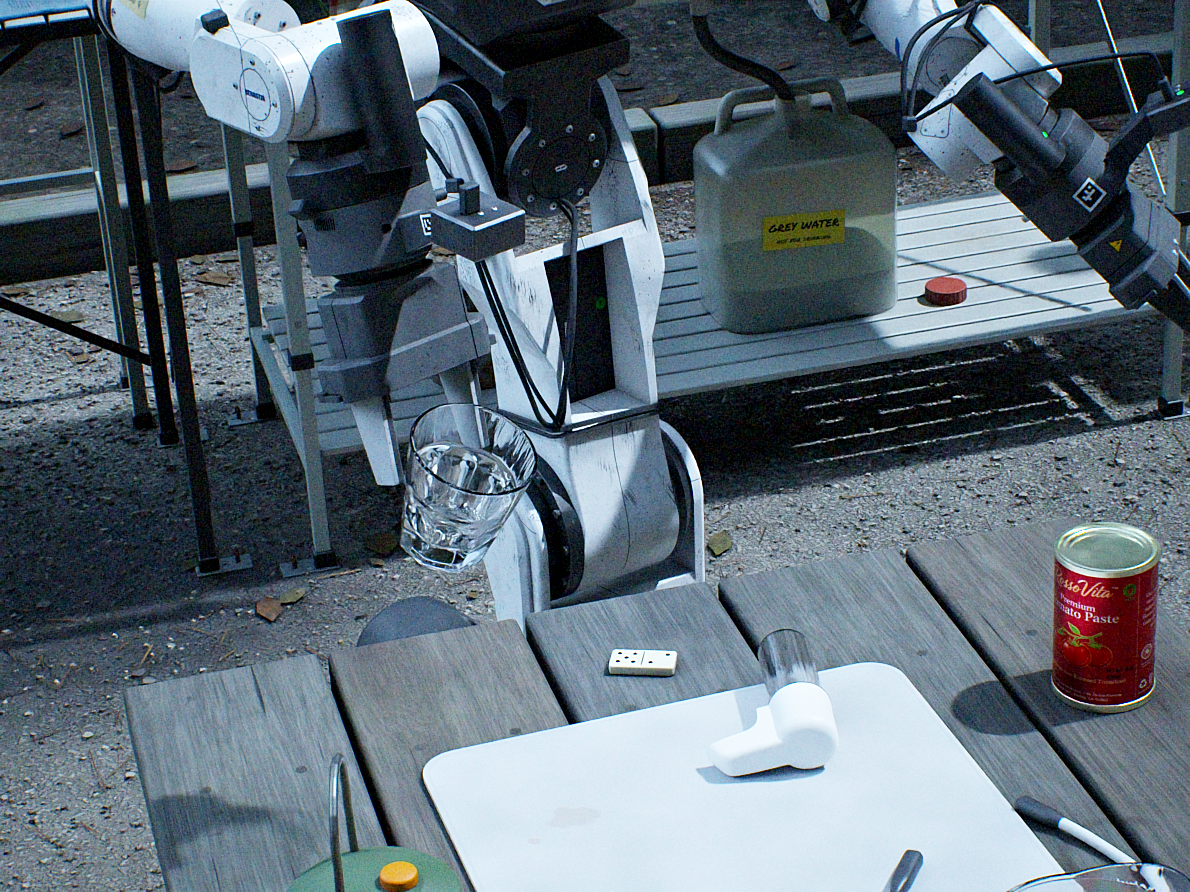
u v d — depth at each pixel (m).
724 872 1.811
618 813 1.878
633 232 2.454
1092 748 1.924
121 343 4.284
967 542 2.193
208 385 4.314
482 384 3.826
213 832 1.894
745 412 4.123
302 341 3.620
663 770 1.922
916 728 1.951
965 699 1.989
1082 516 3.780
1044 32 4.262
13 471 4.087
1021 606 2.100
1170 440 3.965
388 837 1.915
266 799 1.926
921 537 3.753
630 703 2.010
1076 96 5.101
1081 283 4.039
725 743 1.909
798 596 2.133
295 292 3.589
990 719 1.964
